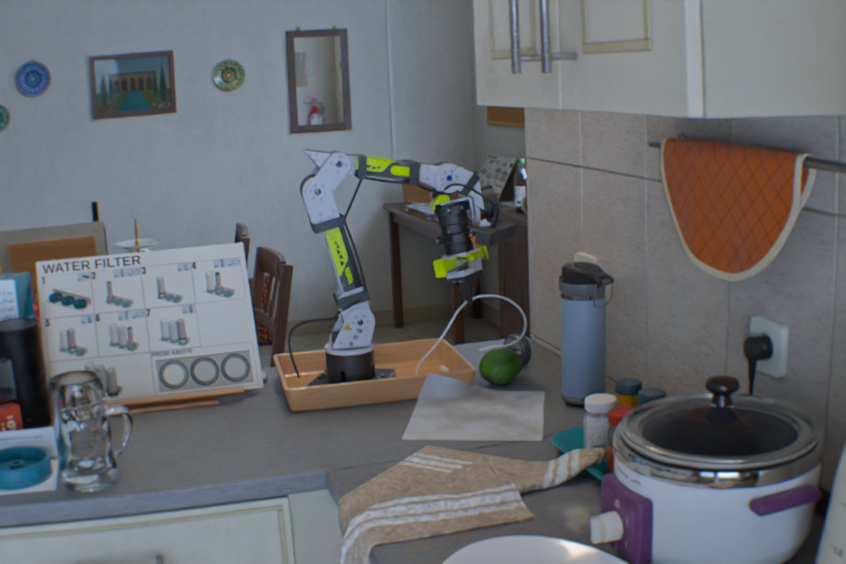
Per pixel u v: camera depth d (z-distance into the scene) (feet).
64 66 17.450
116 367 6.140
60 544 4.741
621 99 3.563
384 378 6.087
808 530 3.739
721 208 4.552
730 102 3.184
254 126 18.734
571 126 6.455
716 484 3.523
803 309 4.334
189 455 5.339
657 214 5.527
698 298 5.200
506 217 15.049
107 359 6.140
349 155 6.233
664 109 3.287
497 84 4.685
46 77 17.349
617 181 5.937
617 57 3.553
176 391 6.192
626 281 5.960
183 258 6.467
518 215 14.969
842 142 3.953
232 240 18.997
